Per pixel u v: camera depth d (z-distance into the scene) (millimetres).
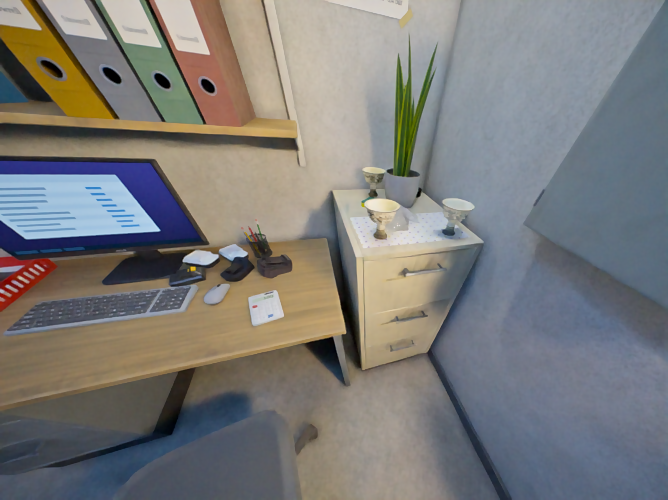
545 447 661
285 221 1006
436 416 1155
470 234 742
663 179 286
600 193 351
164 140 683
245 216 933
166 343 611
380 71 724
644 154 298
